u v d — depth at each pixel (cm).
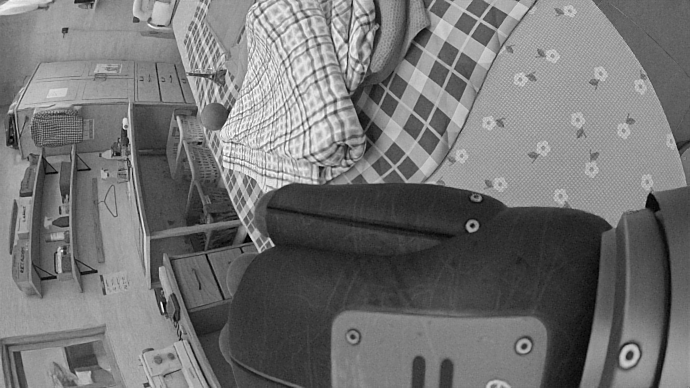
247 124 26.3
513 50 12.6
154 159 230.5
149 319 143.9
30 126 115.3
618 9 49.3
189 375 107.4
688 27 29.7
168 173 229.9
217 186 204.5
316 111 17.3
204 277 138.8
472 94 14.5
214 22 38.9
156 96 210.3
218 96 37.5
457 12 14.2
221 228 159.6
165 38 241.1
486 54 13.6
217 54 37.8
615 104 9.2
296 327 5.9
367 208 6.4
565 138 11.4
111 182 188.3
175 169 211.9
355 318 5.3
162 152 235.0
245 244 168.0
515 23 12.0
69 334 103.0
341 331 5.3
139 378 114.8
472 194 6.0
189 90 241.4
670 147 7.2
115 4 173.3
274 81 21.7
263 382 6.3
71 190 139.7
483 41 13.5
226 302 136.1
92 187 172.2
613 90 9.2
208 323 145.1
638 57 49.3
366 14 15.3
